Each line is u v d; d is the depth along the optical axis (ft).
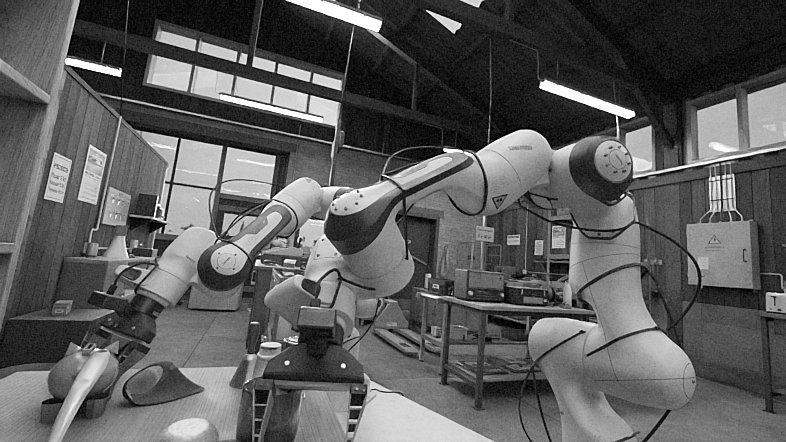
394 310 16.562
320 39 24.121
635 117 17.616
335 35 23.847
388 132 25.392
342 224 1.476
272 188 22.837
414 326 18.837
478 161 1.762
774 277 12.014
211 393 2.038
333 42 24.460
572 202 1.995
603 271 1.888
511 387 10.340
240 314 18.046
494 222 26.956
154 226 13.586
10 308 6.332
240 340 12.891
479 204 1.813
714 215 13.850
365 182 24.272
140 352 2.081
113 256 9.280
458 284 9.919
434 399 8.859
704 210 14.187
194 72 20.907
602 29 14.404
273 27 22.970
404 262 1.682
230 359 10.577
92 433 1.514
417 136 26.269
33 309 7.033
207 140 21.656
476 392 8.578
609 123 18.770
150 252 11.648
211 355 10.799
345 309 1.547
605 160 1.735
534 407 8.930
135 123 19.743
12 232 2.111
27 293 6.772
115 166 9.814
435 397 9.001
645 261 15.938
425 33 20.208
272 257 11.164
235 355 11.020
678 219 15.016
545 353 2.041
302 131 23.031
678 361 1.605
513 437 7.185
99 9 19.409
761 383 11.961
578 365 1.878
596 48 15.818
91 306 7.947
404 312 24.364
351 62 24.827
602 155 1.742
